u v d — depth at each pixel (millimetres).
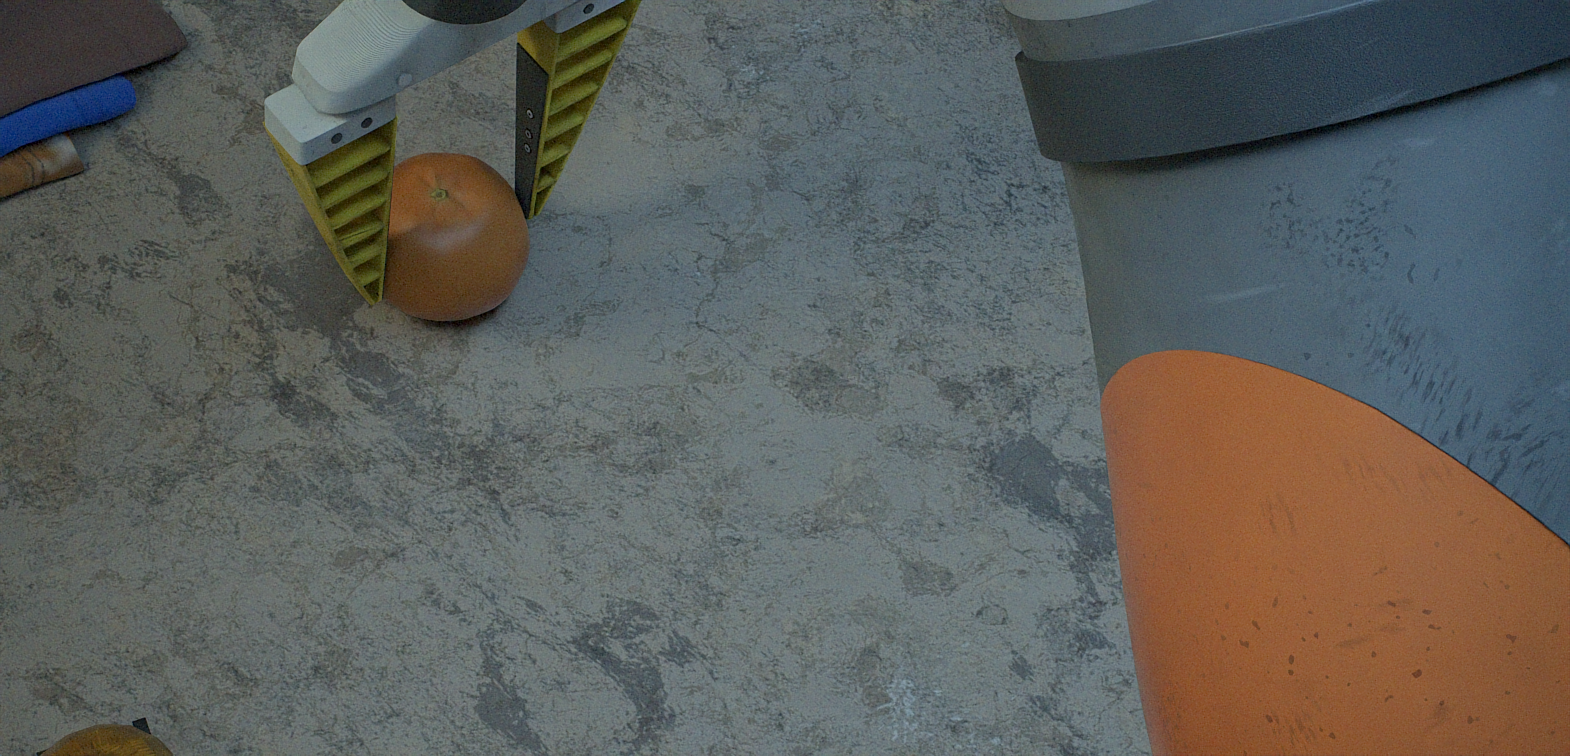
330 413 1255
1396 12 640
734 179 1327
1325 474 664
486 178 1261
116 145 1328
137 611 1202
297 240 1302
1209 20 652
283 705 1181
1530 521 655
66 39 1335
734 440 1253
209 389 1260
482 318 1283
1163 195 676
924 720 1186
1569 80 651
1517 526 655
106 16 1351
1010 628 1209
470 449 1247
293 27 1367
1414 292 652
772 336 1282
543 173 1276
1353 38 642
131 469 1238
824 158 1334
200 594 1207
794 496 1240
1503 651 657
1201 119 657
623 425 1256
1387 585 660
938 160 1336
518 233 1262
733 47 1367
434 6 1126
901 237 1312
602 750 1175
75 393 1257
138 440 1245
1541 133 650
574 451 1248
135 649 1193
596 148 1334
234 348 1271
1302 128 648
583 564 1219
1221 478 681
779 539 1228
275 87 1347
